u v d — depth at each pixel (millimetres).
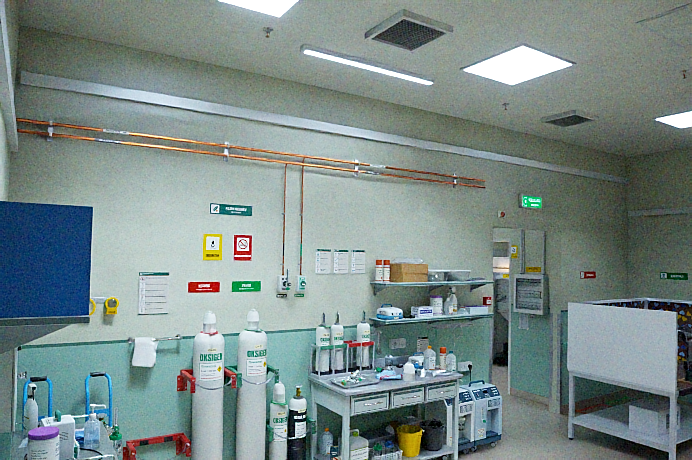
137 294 3535
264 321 4037
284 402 3934
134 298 3524
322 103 4379
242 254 3953
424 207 4957
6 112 2227
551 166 5979
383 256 4677
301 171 4252
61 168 3302
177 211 3700
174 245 3682
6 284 1353
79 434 2574
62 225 1432
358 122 4573
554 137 5978
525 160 5727
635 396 6707
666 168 6499
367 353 4359
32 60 3223
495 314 8928
